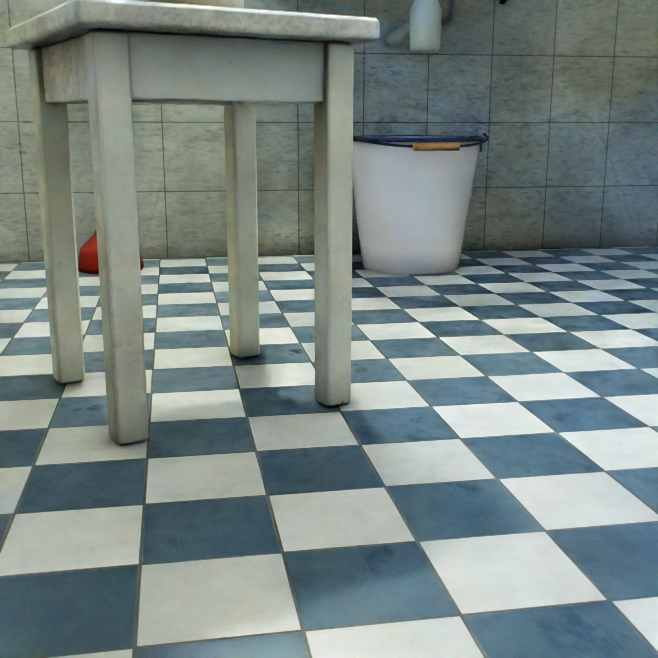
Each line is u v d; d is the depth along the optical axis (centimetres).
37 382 103.2
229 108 106.6
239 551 62.7
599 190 211.6
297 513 68.7
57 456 80.4
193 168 193.6
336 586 58.0
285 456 80.4
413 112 199.3
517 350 117.9
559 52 202.0
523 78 202.0
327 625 53.5
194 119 191.2
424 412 92.7
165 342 122.0
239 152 107.3
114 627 53.3
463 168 172.7
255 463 78.8
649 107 208.9
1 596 56.7
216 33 78.4
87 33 75.6
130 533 65.4
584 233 213.5
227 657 50.3
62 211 98.1
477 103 201.4
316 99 86.5
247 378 104.9
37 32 82.9
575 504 70.4
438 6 166.9
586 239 213.9
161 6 74.5
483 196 206.8
